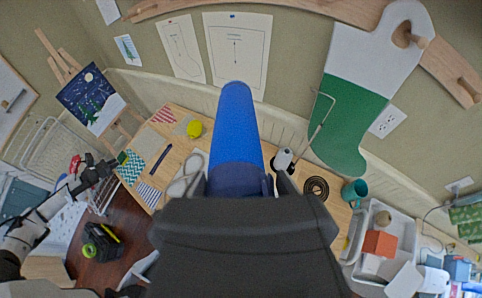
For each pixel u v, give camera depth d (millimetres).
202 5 244
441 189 227
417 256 294
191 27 317
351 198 447
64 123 661
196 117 711
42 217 153
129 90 1074
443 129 146
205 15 270
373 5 100
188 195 94
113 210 1107
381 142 318
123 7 274
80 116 605
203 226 58
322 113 323
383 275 305
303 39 239
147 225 1078
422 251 296
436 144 181
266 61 334
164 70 566
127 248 933
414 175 296
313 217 63
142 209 1150
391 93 177
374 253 320
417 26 67
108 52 631
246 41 305
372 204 484
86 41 543
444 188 214
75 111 556
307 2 157
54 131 570
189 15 280
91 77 587
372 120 251
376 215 432
